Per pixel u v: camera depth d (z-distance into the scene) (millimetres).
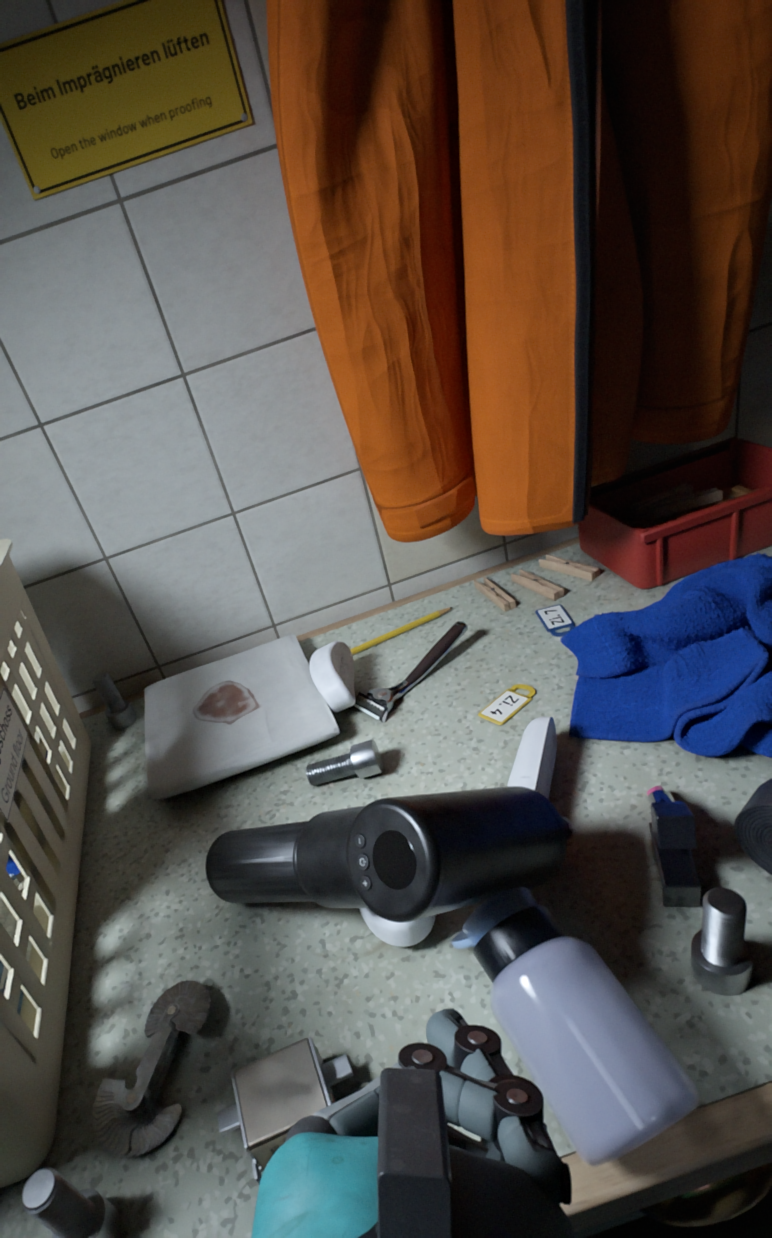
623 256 594
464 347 670
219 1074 435
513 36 481
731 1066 361
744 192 573
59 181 594
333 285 565
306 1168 165
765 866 436
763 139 551
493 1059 236
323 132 506
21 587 681
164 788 644
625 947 427
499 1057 238
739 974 377
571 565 784
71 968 535
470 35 492
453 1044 248
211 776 641
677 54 524
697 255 609
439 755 610
